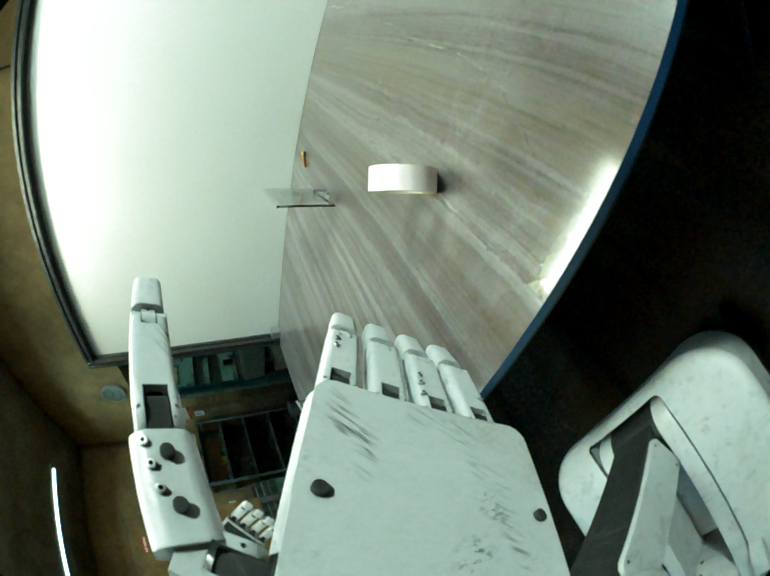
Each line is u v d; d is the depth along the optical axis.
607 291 0.837
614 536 0.291
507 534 0.070
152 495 0.051
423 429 0.099
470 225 0.363
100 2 0.361
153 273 0.968
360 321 0.646
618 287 0.803
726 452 0.283
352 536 0.060
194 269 1.043
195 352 1.231
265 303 1.292
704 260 0.558
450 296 0.407
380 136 0.508
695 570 0.272
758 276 0.418
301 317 1.036
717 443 0.303
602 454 0.529
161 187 0.809
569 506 0.573
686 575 0.271
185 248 0.976
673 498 0.310
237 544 0.054
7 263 1.275
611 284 0.823
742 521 0.209
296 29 0.687
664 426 0.405
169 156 0.764
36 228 0.599
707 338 0.389
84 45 0.416
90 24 0.387
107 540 2.269
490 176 0.326
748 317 0.449
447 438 0.098
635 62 0.162
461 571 0.058
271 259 1.171
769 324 0.391
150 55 0.549
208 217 0.951
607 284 0.835
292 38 0.701
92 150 0.618
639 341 0.750
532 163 0.277
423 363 0.158
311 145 0.812
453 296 0.403
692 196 0.562
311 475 0.070
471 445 0.099
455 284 0.397
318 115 0.753
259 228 1.067
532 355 1.112
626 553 0.246
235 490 3.528
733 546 0.204
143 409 0.068
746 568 0.152
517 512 0.078
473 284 0.370
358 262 0.626
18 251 1.300
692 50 0.420
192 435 0.072
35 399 2.103
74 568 1.472
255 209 1.014
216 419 3.735
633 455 0.416
